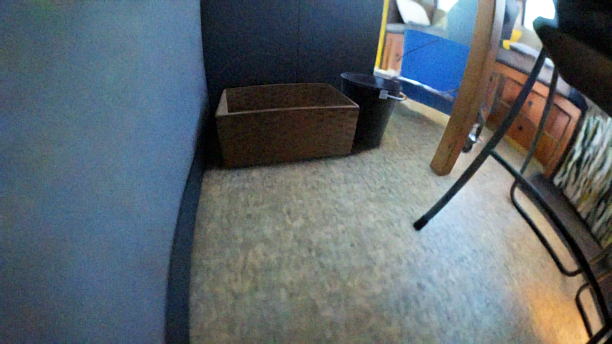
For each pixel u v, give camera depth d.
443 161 0.509
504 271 0.273
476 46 0.308
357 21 0.543
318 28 0.541
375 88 0.493
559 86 0.368
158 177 0.243
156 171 0.238
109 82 0.125
